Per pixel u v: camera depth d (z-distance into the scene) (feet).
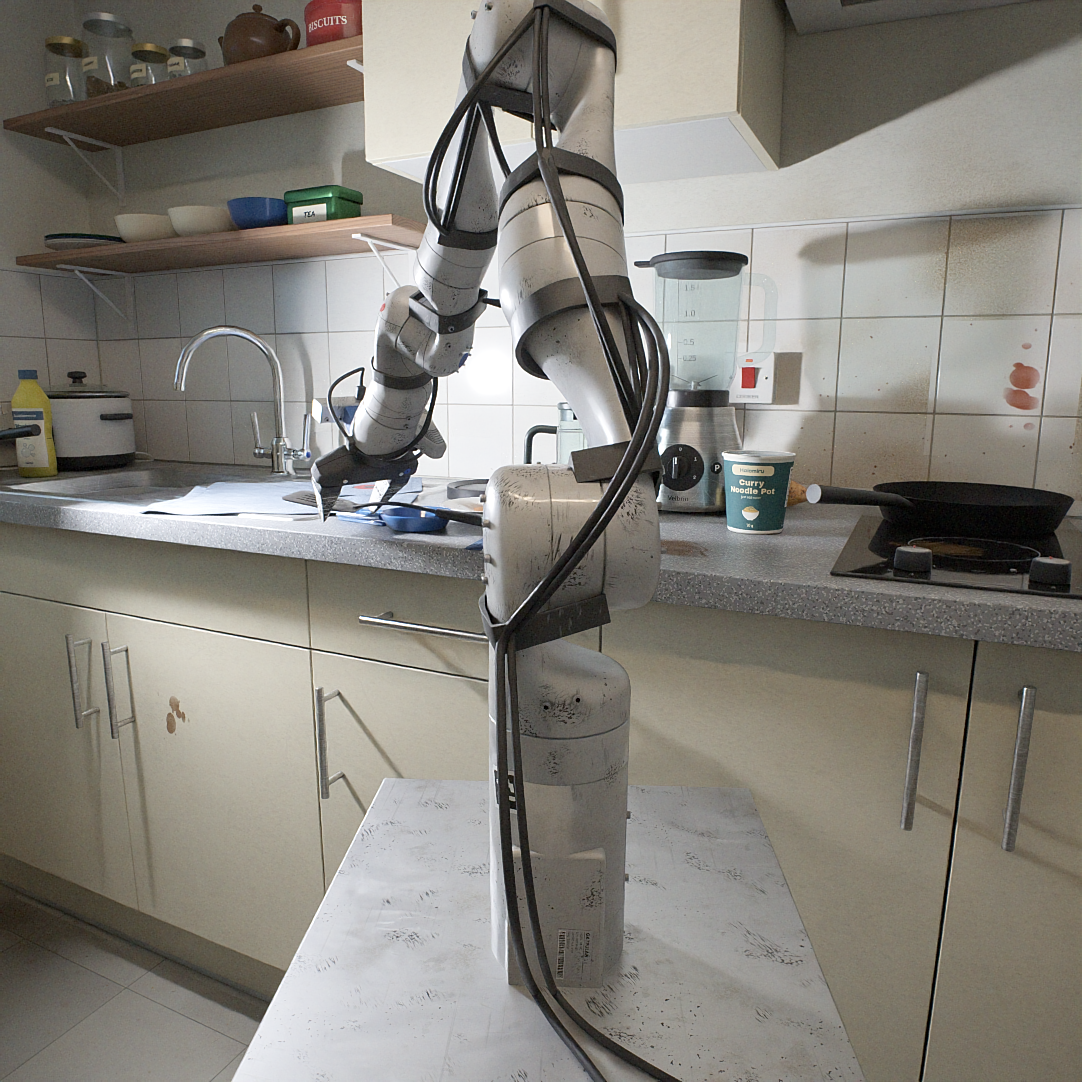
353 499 4.463
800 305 4.457
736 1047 1.534
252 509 4.109
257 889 4.336
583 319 1.700
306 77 4.980
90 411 5.936
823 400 4.492
